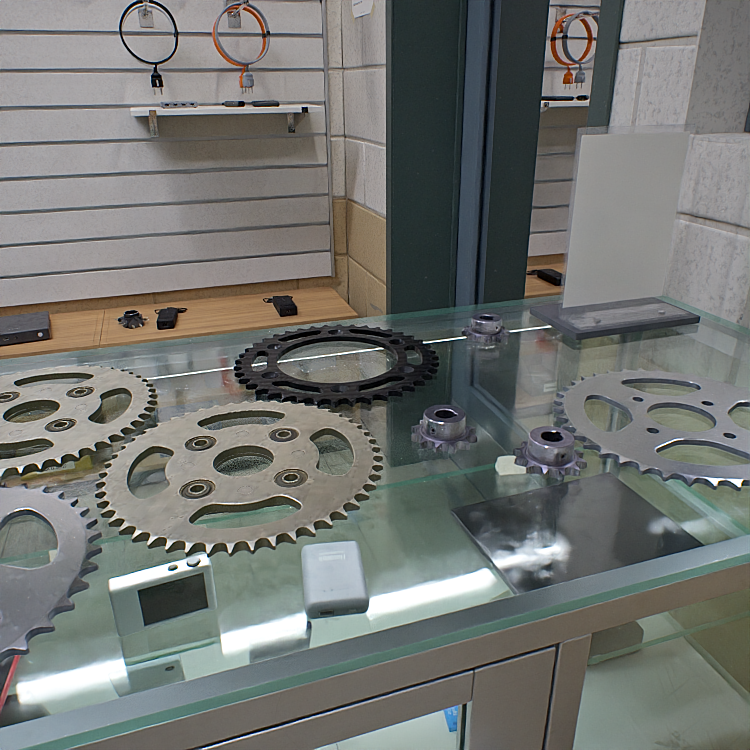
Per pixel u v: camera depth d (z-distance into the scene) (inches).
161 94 76.57
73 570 14.97
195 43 79.02
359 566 27.28
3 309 84.40
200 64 80.04
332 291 94.50
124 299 88.66
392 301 79.47
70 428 20.71
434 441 20.07
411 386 23.89
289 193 89.31
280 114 85.10
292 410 21.70
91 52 76.08
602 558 28.29
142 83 78.88
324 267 94.90
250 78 76.01
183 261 88.85
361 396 23.13
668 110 33.83
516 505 31.91
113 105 79.26
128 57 77.42
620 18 35.96
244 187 87.17
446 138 73.82
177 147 82.77
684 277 34.35
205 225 87.46
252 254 90.91
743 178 30.03
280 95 84.22
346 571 26.96
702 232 32.81
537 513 31.30
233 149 84.93
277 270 92.89
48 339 77.57
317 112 86.44
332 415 21.34
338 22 83.86
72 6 73.86
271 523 16.11
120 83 78.17
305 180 89.32
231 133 84.12
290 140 86.72
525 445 19.80
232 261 90.41
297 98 85.00
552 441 19.48
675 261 34.80
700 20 31.08
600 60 37.77
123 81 78.19
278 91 83.97
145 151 81.80
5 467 18.61
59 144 79.05
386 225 77.17
